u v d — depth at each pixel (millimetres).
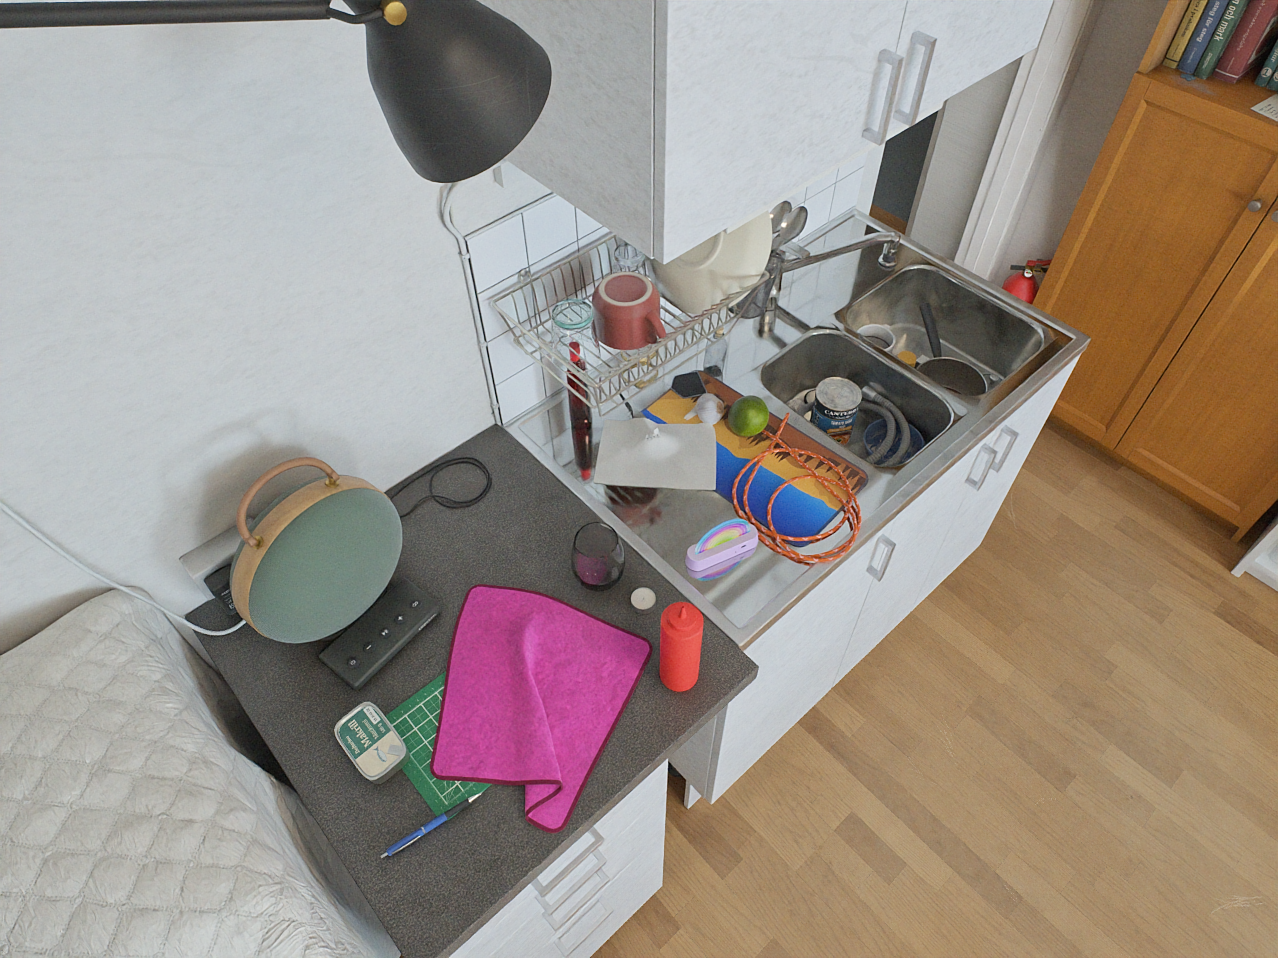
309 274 1116
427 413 1420
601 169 1011
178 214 958
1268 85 1952
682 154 929
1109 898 1890
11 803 915
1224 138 1937
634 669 1248
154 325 1014
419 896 1063
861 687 2204
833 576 1433
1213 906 1878
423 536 1400
